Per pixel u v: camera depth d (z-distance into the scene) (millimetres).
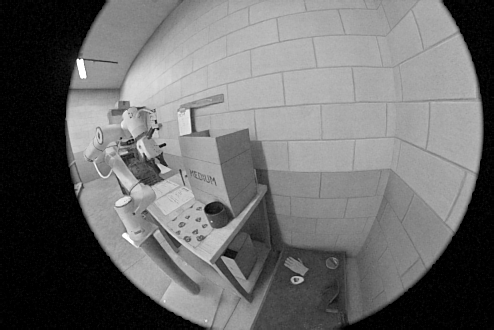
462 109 132
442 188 185
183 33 958
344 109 645
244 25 743
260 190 800
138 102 1599
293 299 398
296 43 665
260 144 840
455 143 159
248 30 741
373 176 630
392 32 400
